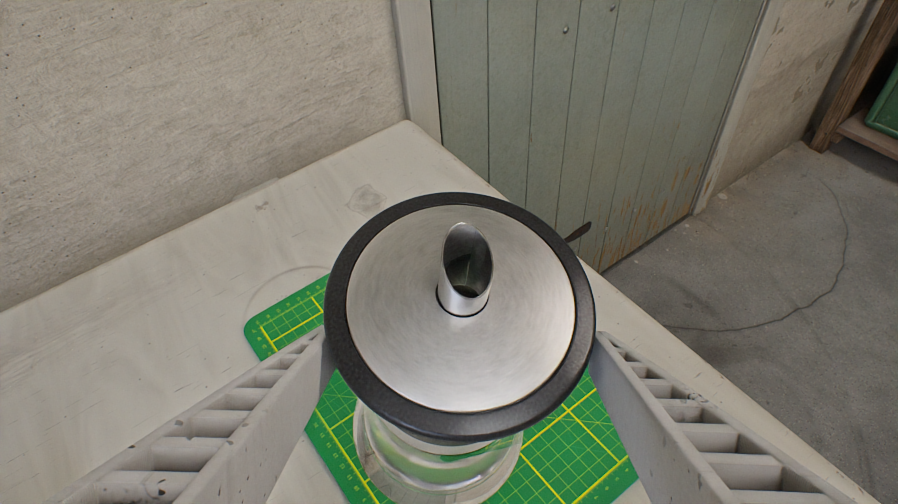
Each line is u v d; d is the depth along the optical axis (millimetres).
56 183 623
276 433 114
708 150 1566
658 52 1150
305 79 725
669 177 1521
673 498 98
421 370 143
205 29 620
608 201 1397
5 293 660
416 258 157
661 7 1070
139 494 85
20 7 519
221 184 743
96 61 578
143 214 703
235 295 549
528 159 1103
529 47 926
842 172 1826
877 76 2034
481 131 975
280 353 141
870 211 1716
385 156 666
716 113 1462
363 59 755
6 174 590
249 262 575
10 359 519
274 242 590
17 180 599
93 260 699
